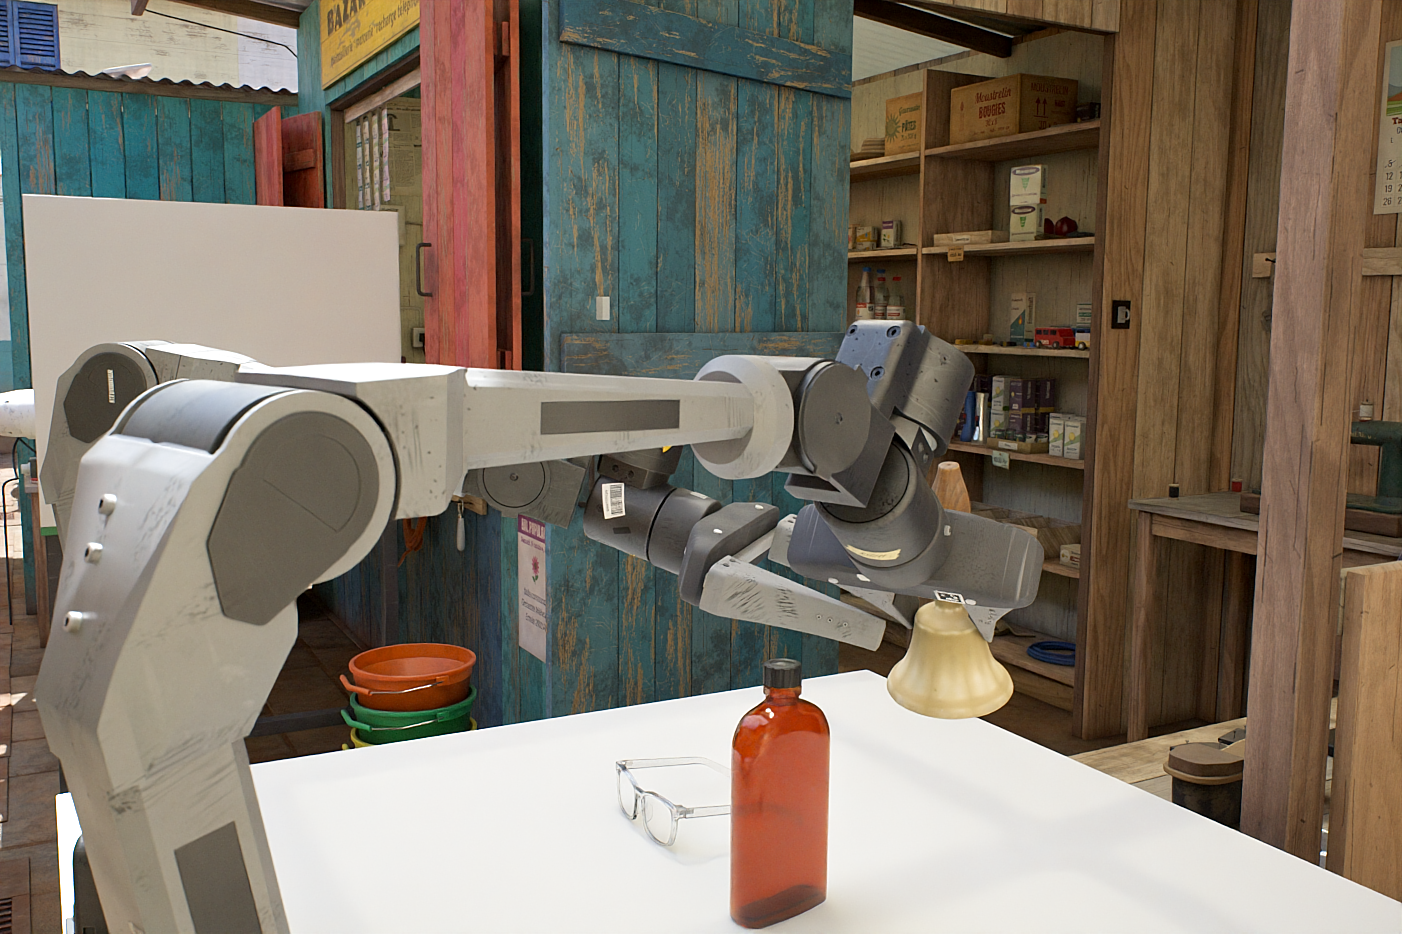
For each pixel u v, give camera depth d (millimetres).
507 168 2738
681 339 2631
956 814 1251
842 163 2977
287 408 363
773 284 2844
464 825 1211
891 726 1516
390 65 4002
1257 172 3602
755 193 2775
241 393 376
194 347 886
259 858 386
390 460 390
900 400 624
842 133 2967
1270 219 3572
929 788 1318
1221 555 3775
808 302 2938
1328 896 1081
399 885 1084
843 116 2964
